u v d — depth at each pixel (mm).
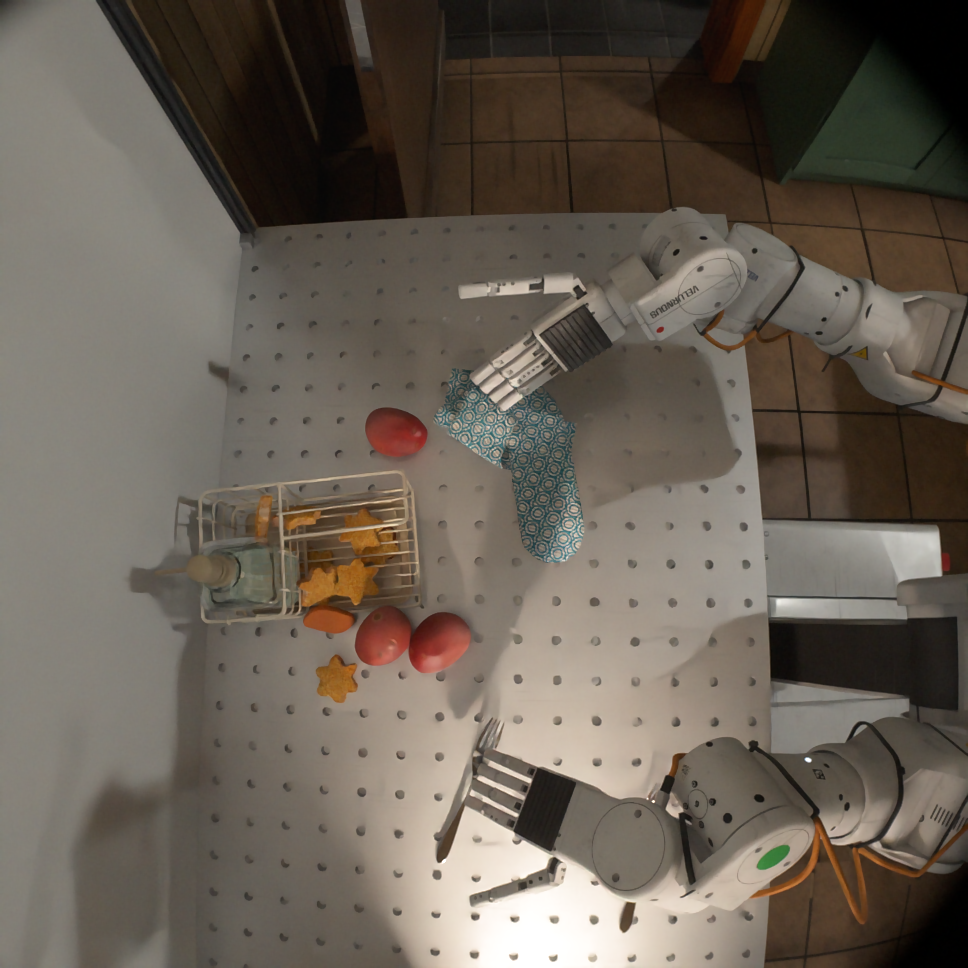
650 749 714
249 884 732
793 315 586
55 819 479
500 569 774
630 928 676
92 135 518
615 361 809
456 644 711
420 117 1258
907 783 467
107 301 565
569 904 689
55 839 476
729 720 710
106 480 573
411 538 793
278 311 877
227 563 607
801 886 1311
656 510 767
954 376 546
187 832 723
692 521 759
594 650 743
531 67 1818
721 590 740
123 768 590
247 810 750
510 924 692
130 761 604
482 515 789
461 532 788
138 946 589
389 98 873
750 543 746
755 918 660
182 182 703
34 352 465
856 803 446
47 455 486
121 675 595
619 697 729
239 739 768
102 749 556
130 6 710
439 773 735
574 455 791
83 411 534
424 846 720
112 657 580
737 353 793
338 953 705
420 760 740
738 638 726
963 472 1445
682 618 739
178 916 684
